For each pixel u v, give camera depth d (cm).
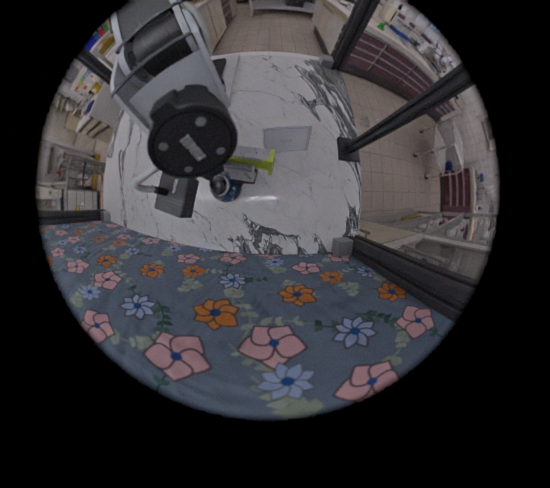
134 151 32.3
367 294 12.5
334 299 13.4
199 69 6.7
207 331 8.0
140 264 15.8
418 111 9.1
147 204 31.3
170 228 30.9
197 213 31.1
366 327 7.0
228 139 8.9
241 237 30.8
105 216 28.3
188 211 13.0
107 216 29.4
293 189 31.4
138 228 30.8
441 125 114.7
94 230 18.1
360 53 85.3
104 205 31.2
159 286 12.6
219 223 31.0
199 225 31.0
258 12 145.8
